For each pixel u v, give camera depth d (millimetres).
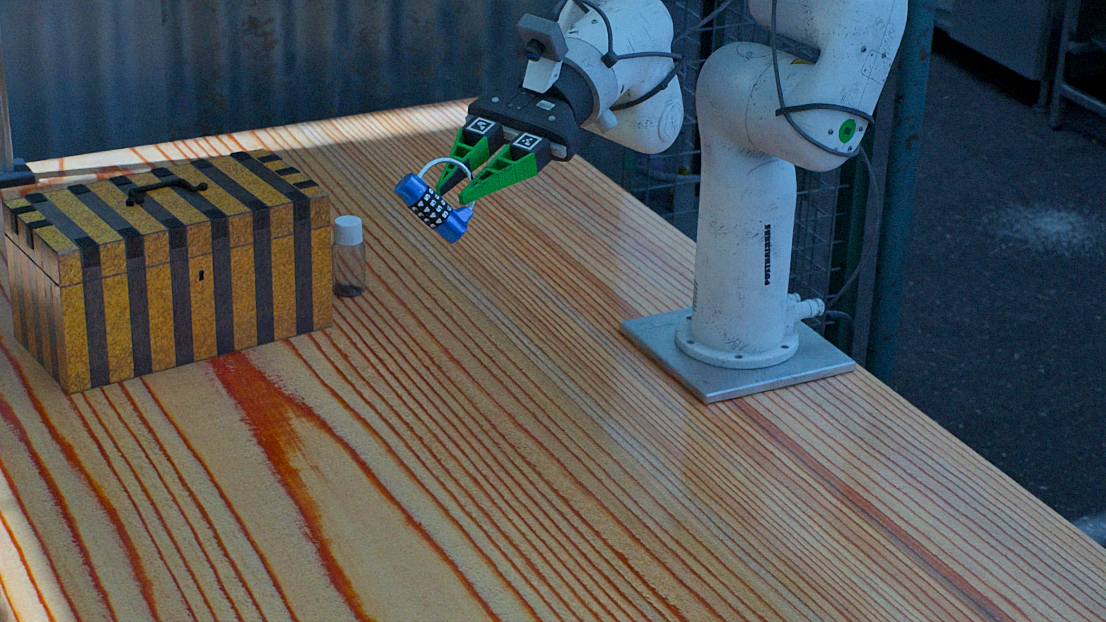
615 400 2014
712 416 1991
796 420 1989
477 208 2426
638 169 3357
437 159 1710
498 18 2860
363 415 1972
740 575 1744
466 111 2713
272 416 1965
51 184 2453
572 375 2058
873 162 4970
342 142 2601
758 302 2041
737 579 1738
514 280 2252
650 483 1875
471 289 2229
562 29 1909
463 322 2157
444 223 1700
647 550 1775
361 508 1822
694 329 2089
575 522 1812
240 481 1857
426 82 2849
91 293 1960
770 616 1691
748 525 1816
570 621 1676
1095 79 5560
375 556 1753
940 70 5588
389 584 1716
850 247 3411
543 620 1676
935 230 4615
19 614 1662
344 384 2027
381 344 2106
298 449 1911
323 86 2784
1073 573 1762
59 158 2526
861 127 1925
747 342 2059
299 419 1962
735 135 1971
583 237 2361
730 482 1881
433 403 1998
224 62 2705
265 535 1778
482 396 2013
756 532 1806
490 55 2870
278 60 2736
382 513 1815
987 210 4726
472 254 2310
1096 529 3502
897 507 1850
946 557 1779
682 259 2315
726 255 2021
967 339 4134
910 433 1973
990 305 4278
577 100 1774
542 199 2456
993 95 5423
